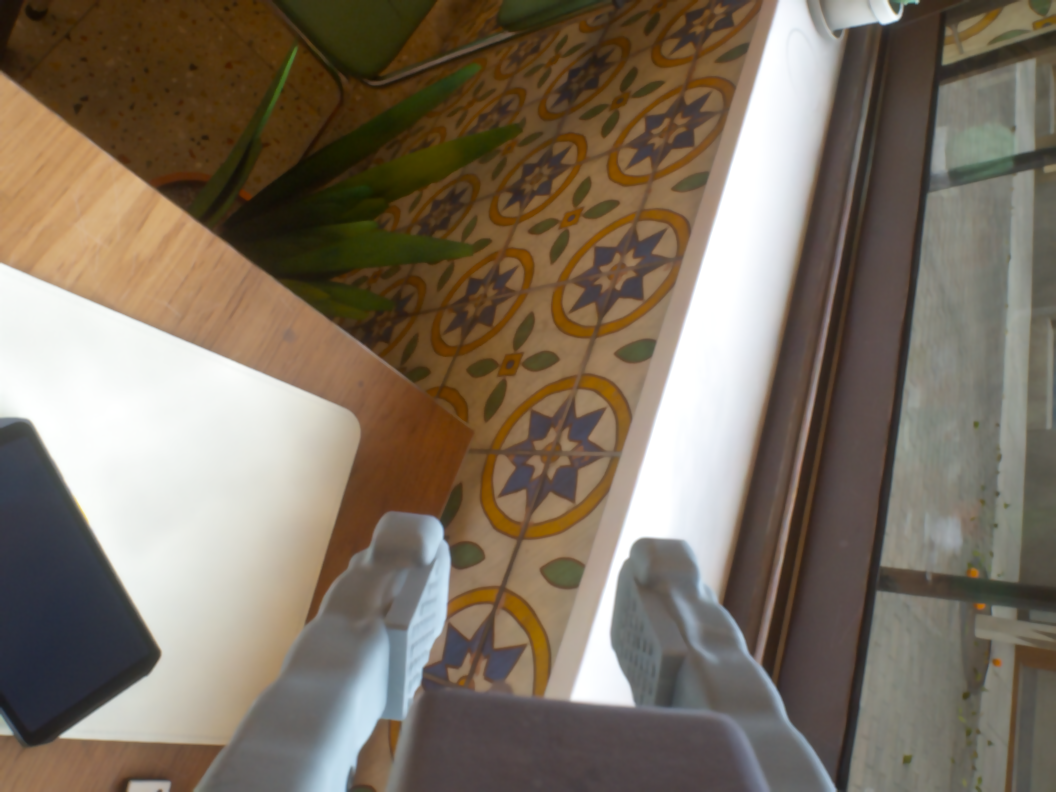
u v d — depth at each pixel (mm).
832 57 780
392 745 518
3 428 340
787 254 658
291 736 102
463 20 1576
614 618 165
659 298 602
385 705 134
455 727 58
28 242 369
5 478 340
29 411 362
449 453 575
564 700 63
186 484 419
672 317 526
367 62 893
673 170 696
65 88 1022
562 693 409
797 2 714
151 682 398
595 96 906
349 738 109
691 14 860
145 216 413
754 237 608
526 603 511
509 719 59
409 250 714
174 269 424
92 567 366
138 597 396
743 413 577
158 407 409
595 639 424
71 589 359
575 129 890
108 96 1065
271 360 467
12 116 365
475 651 517
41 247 373
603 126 845
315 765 97
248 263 458
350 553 503
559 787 52
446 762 54
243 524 443
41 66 1000
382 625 131
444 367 774
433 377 777
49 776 363
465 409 701
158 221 418
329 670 119
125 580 392
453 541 602
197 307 433
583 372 614
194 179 934
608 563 440
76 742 373
